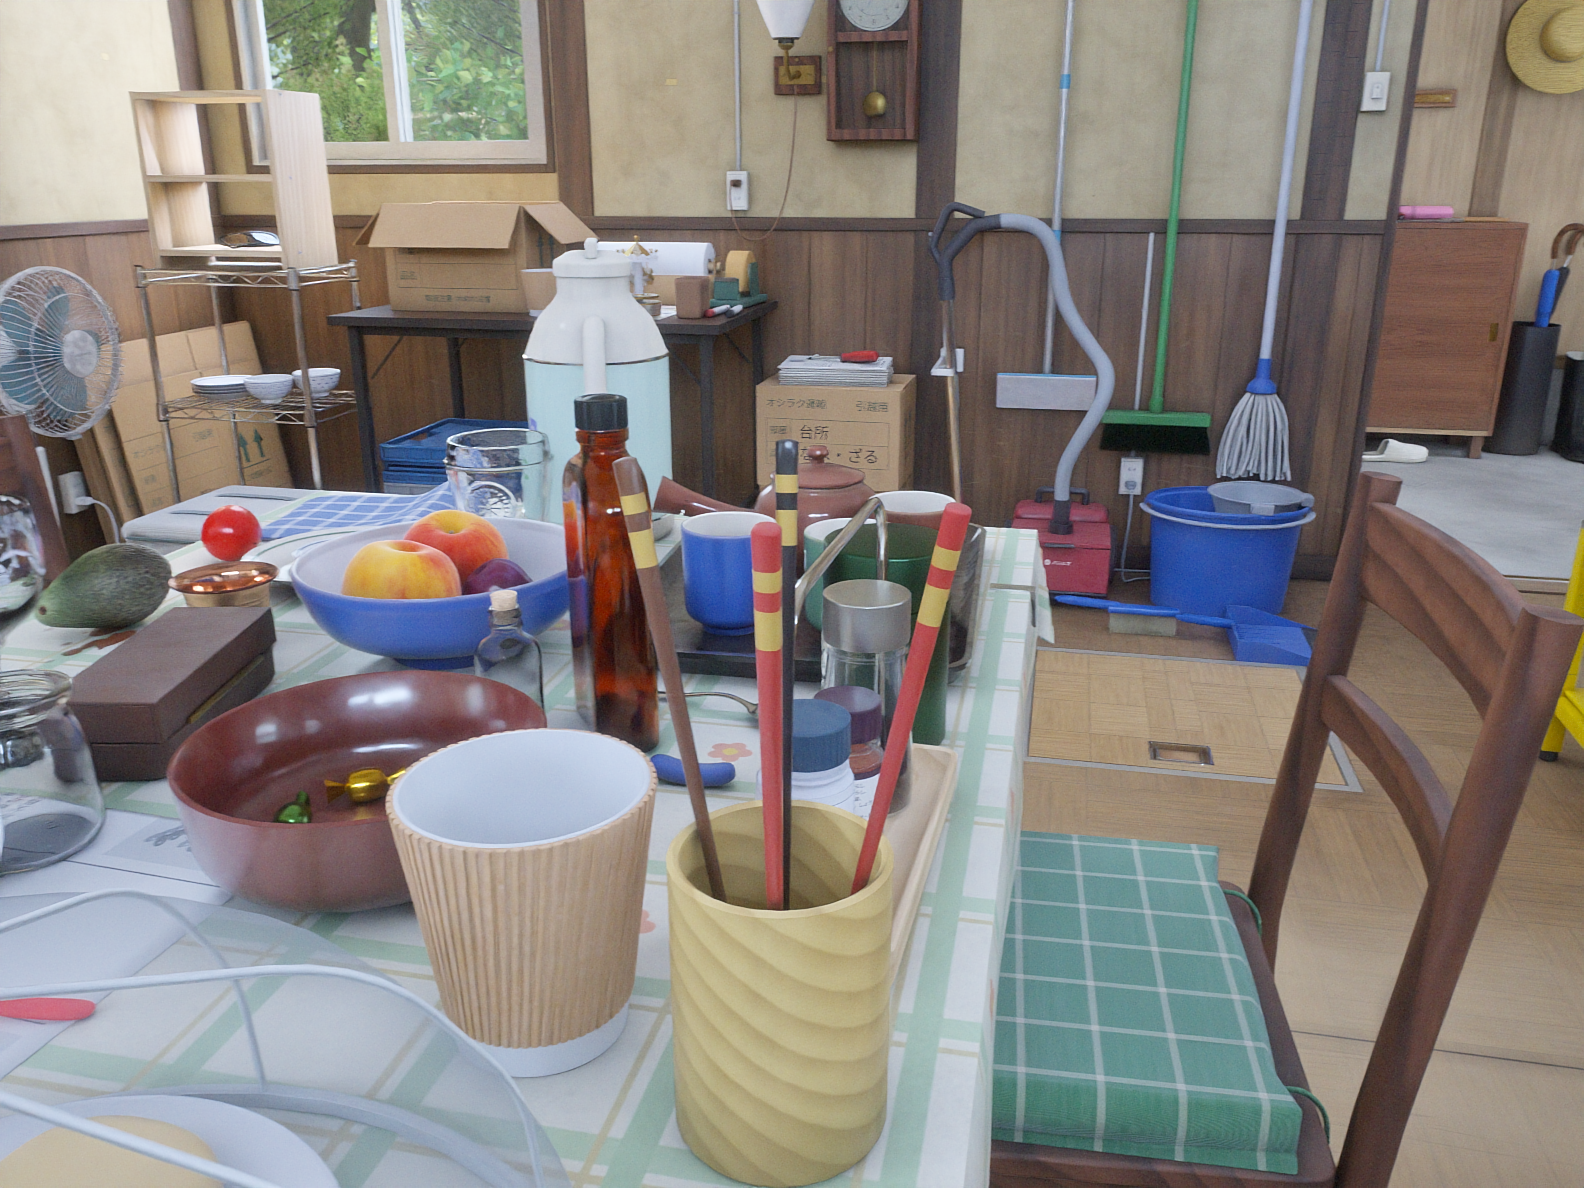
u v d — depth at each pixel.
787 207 3.461
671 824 0.680
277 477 3.929
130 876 0.629
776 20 3.129
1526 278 4.983
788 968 0.405
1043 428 3.497
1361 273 3.200
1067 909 1.033
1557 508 4.187
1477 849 0.725
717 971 0.412
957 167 3.332
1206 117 3.166
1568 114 4.780
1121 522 3.531
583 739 0.531
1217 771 2.355
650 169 3.510
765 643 0.353
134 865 0.639
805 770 0.538
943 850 0.653
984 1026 0.526
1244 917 1.095
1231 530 3.067
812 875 0.478
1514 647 0.697
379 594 0.838
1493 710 0.710
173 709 0.729
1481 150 4.875
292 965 0.334
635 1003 0.533
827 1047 0.419
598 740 0.527
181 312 3.696
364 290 3.812
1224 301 3.292
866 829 0.411
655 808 0.697
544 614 0.867
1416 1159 1.428
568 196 3.579
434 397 3.872
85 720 0.713
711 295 3.377
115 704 0.710
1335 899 1.939
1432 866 0.801
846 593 0.653
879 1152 0.452
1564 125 4.794
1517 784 0.709
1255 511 3.039
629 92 3.457
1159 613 3.034
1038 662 2.882
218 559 1.151
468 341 3.790
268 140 3.006
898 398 3.234
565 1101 0.477
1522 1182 1.395
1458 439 5.164
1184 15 3.106
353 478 4.022
